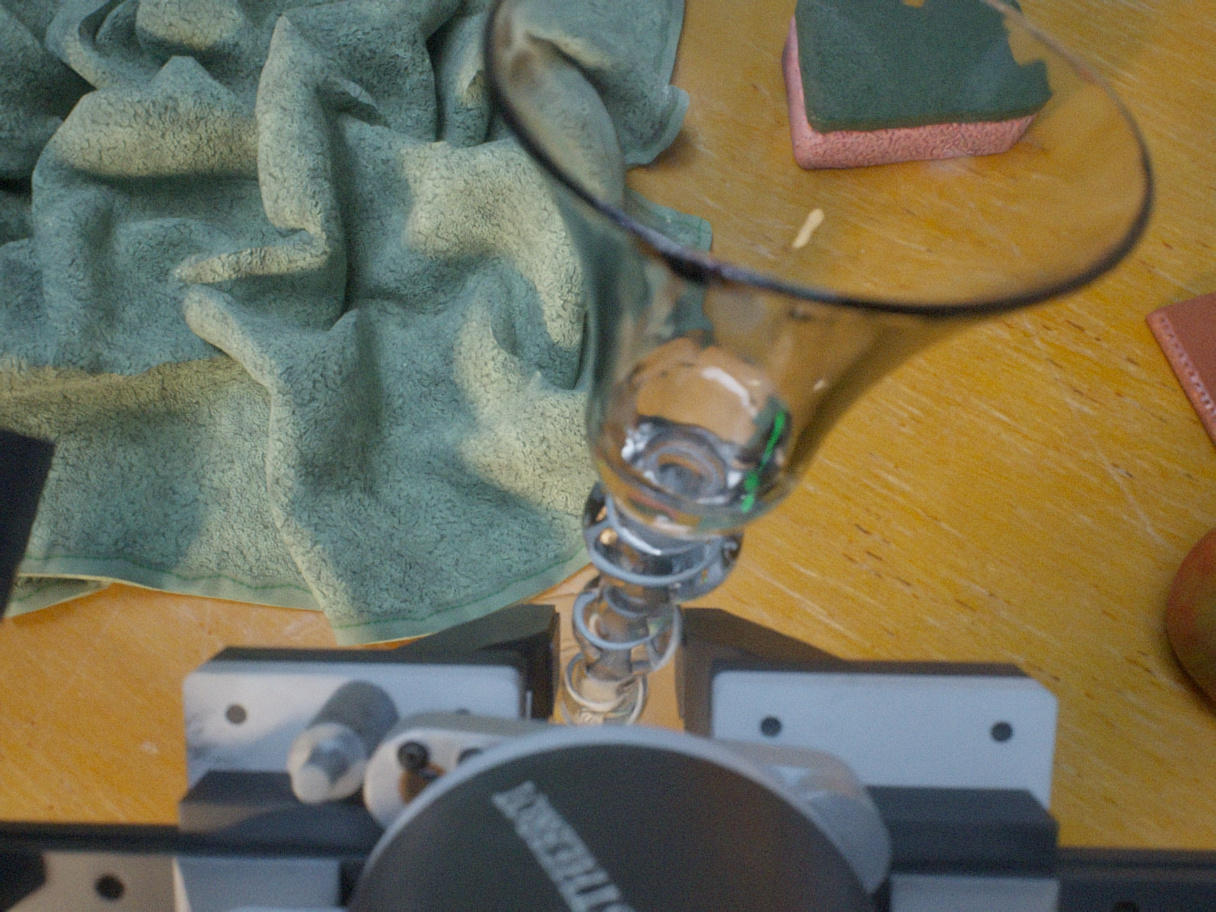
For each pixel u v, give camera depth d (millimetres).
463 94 330
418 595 282
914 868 103
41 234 300
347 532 280
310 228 300
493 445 294
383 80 334
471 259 321
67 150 309
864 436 328
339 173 321
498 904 61
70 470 300
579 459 291
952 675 114
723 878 65
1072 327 344
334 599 269
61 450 301
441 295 326
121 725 292
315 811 105
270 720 112
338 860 104
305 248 299
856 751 111
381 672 112
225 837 106
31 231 331
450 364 311
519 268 320
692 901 61
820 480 323
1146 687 301
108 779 287
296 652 119
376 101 341
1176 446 329
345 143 324
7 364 268
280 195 297
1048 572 313
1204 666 274
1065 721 297
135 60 351
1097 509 320
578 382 323
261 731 112
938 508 320
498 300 312
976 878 102
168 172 322
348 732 99
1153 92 380
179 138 313
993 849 104
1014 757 111
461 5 376
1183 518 320
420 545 298
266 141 295
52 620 303
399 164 316
